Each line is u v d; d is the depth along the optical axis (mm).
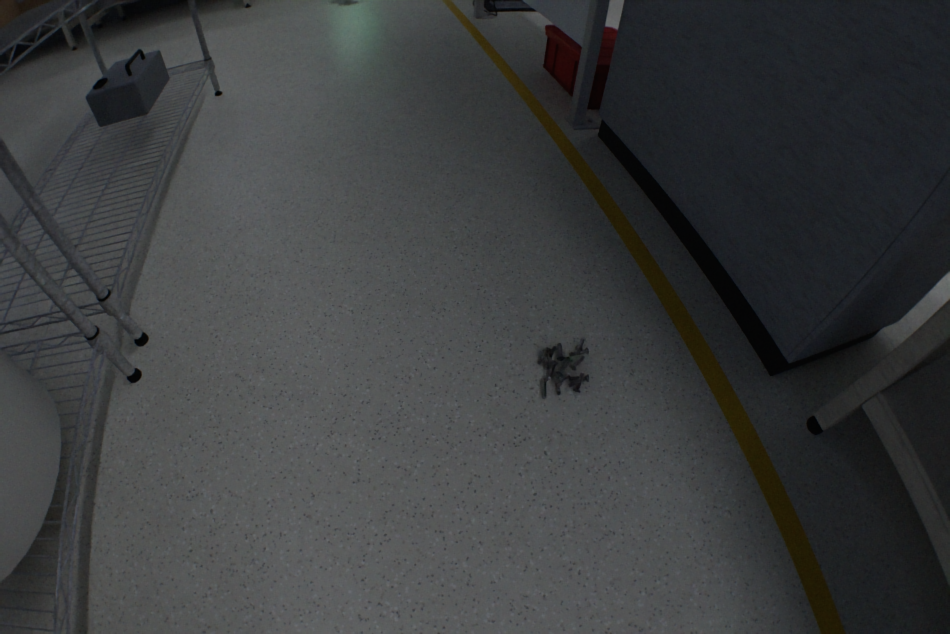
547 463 691
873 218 504
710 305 896
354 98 1441
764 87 652
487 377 789
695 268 964
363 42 1801
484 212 1064
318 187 1124
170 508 620
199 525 608
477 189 1120
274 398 755
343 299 895
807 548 572
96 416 710
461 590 570
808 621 497
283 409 742
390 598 561
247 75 1615
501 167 1183
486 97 1446
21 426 448
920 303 912
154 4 2610
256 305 882
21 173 478
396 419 737
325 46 1783
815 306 644
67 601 411
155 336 829
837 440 690
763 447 693
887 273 525
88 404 724
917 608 464
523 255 976
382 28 1924
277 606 544
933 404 522
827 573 540
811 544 575
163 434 700
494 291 912
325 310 877
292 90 1499
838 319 613
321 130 1307
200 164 1210
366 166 1181
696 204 921
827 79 521
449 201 1088
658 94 959
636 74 1021
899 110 418
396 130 1300
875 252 510
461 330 852
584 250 990
